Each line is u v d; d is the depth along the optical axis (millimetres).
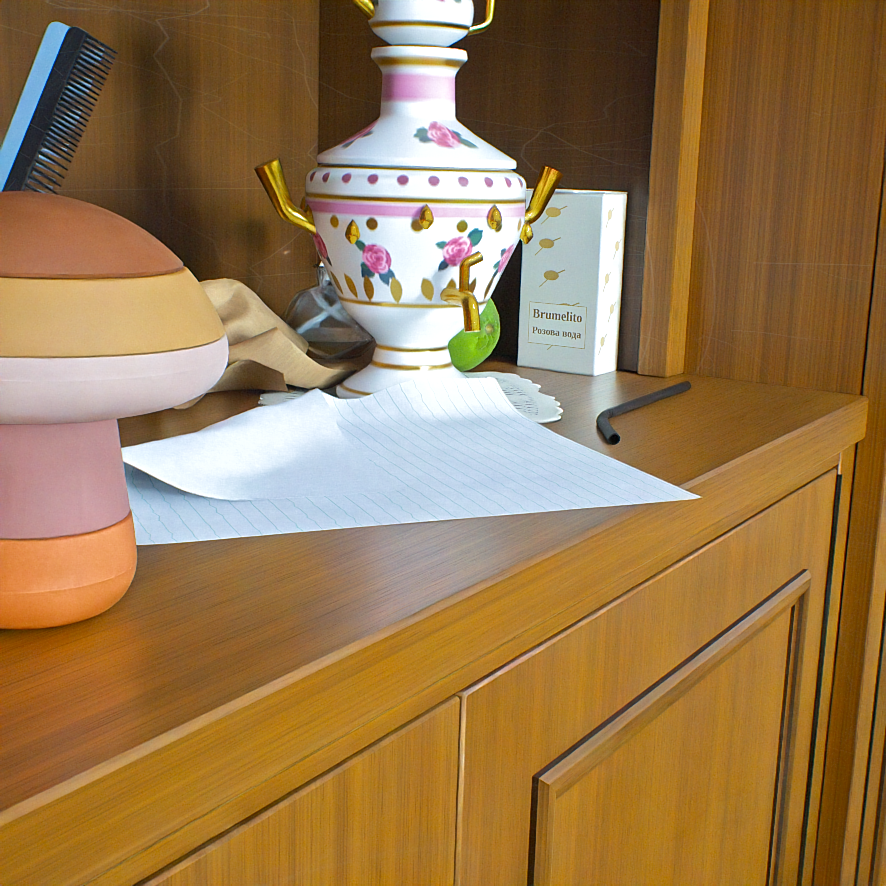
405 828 426
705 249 862
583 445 649
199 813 326
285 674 352
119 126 830
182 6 861
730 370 866
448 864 454
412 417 690
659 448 647
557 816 526
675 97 825
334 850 393
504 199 688
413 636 400
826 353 829
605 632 540
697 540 614
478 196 675
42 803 282
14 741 307
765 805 775
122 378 340
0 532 364
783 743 780
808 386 839
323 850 388
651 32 837
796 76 811
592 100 868
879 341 809
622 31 848
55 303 334
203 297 379
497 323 831
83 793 292
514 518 512
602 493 553
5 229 343
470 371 865
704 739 664
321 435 633
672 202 837
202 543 467
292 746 355
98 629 381
